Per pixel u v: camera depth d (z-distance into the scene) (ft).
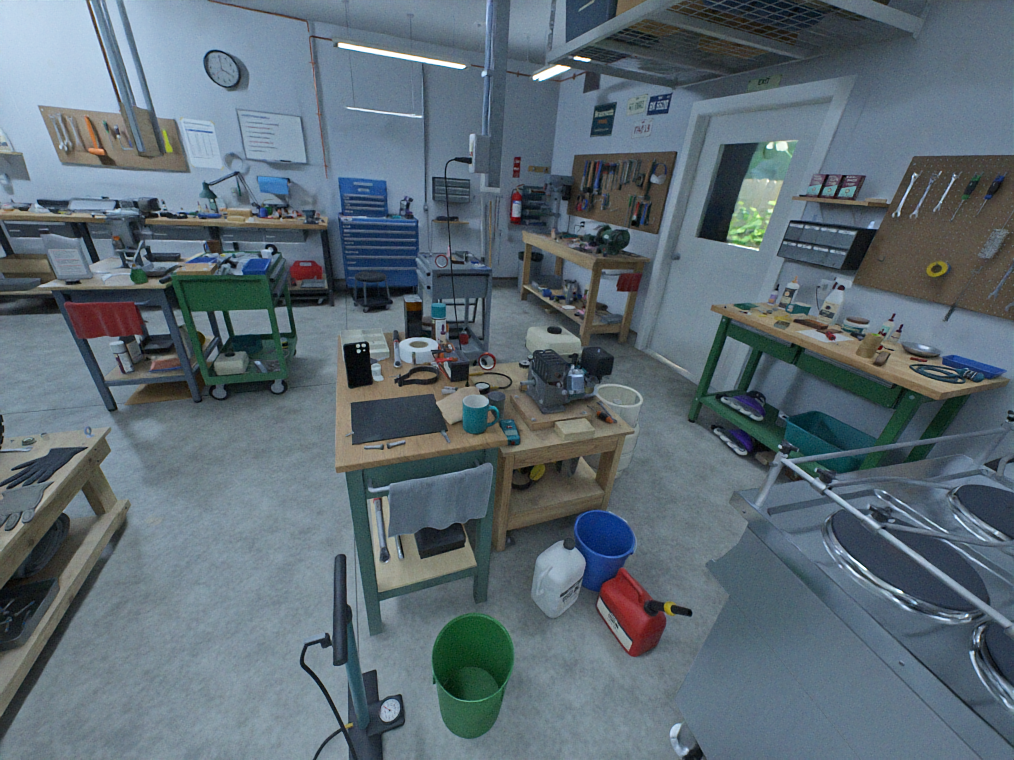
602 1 7.581
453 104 15.493
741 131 9.638
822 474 2.383
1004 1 5.523
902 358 6.227
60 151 12.387
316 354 11.249
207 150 13.623
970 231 5.989
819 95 7.702
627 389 7.276
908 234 6.656
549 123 17.023
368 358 4.474
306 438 7.819
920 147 6.470
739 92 9.261
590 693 4.271
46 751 3.549
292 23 12.917
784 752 2.708
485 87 3.811
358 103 14.460
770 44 7.285
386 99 14.690
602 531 5.715
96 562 5.182
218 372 8.607
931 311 6.545
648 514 6.683
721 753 3.277
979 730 1.758
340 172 15.236
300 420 8.344
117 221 7.829
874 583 2.342
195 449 7.287
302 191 15.095
